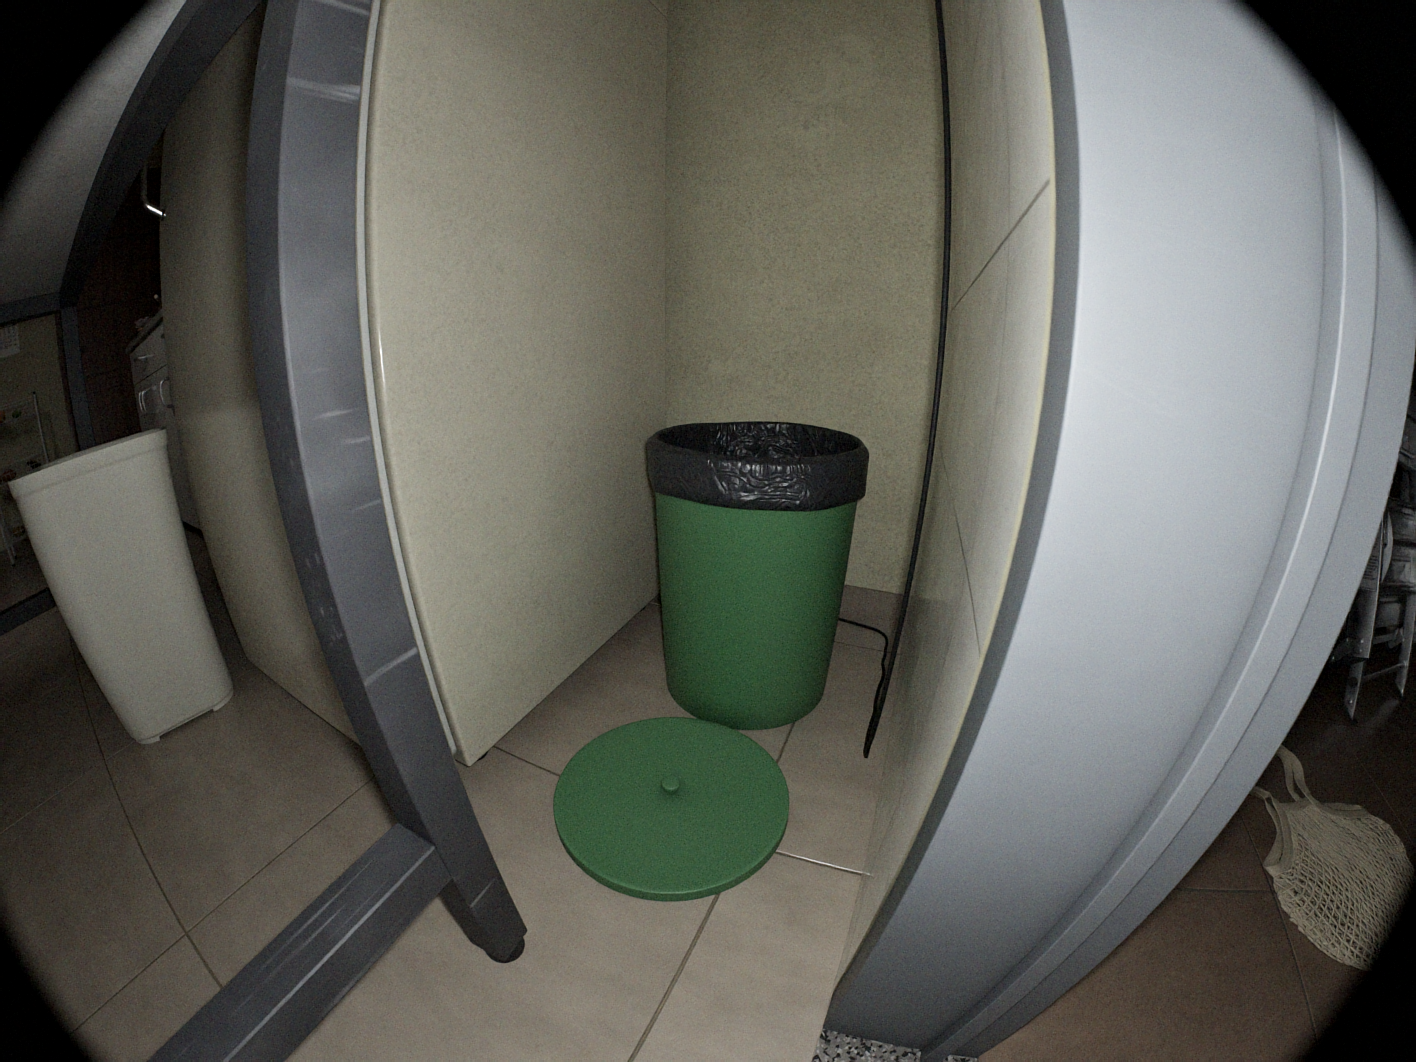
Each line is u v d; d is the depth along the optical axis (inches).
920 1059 11.71
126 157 8.95
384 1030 11.97
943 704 11.17
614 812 22.53
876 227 29.21
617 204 26.24
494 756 26.36
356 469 8.71
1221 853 16.01
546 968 15.62
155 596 21.61
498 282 19.95
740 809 22.81
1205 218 3.48
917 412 33.13
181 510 53.63
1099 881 7.05
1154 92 3.06
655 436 26.79
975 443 12.76
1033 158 5.75
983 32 7.99
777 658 26.77
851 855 20.75
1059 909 7.88
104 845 14.32
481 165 16.91
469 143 15.92
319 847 18.98
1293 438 3.83
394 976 14.12
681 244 34.78
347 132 6.19
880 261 30.08
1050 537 5.89
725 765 25.54
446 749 12.09
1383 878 8.69
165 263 17.56
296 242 6.24
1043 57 4.32
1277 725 4.91
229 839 17.86
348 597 8.97
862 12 22.25
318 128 5.65
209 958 11.96
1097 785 6.71
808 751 27.27
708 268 34.81
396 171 13.58
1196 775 5.44
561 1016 13.85
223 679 27.09
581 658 32.24
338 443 8.21
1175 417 4.61
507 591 24.77
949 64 19.18
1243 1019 8.28
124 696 20.17
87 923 10.14
